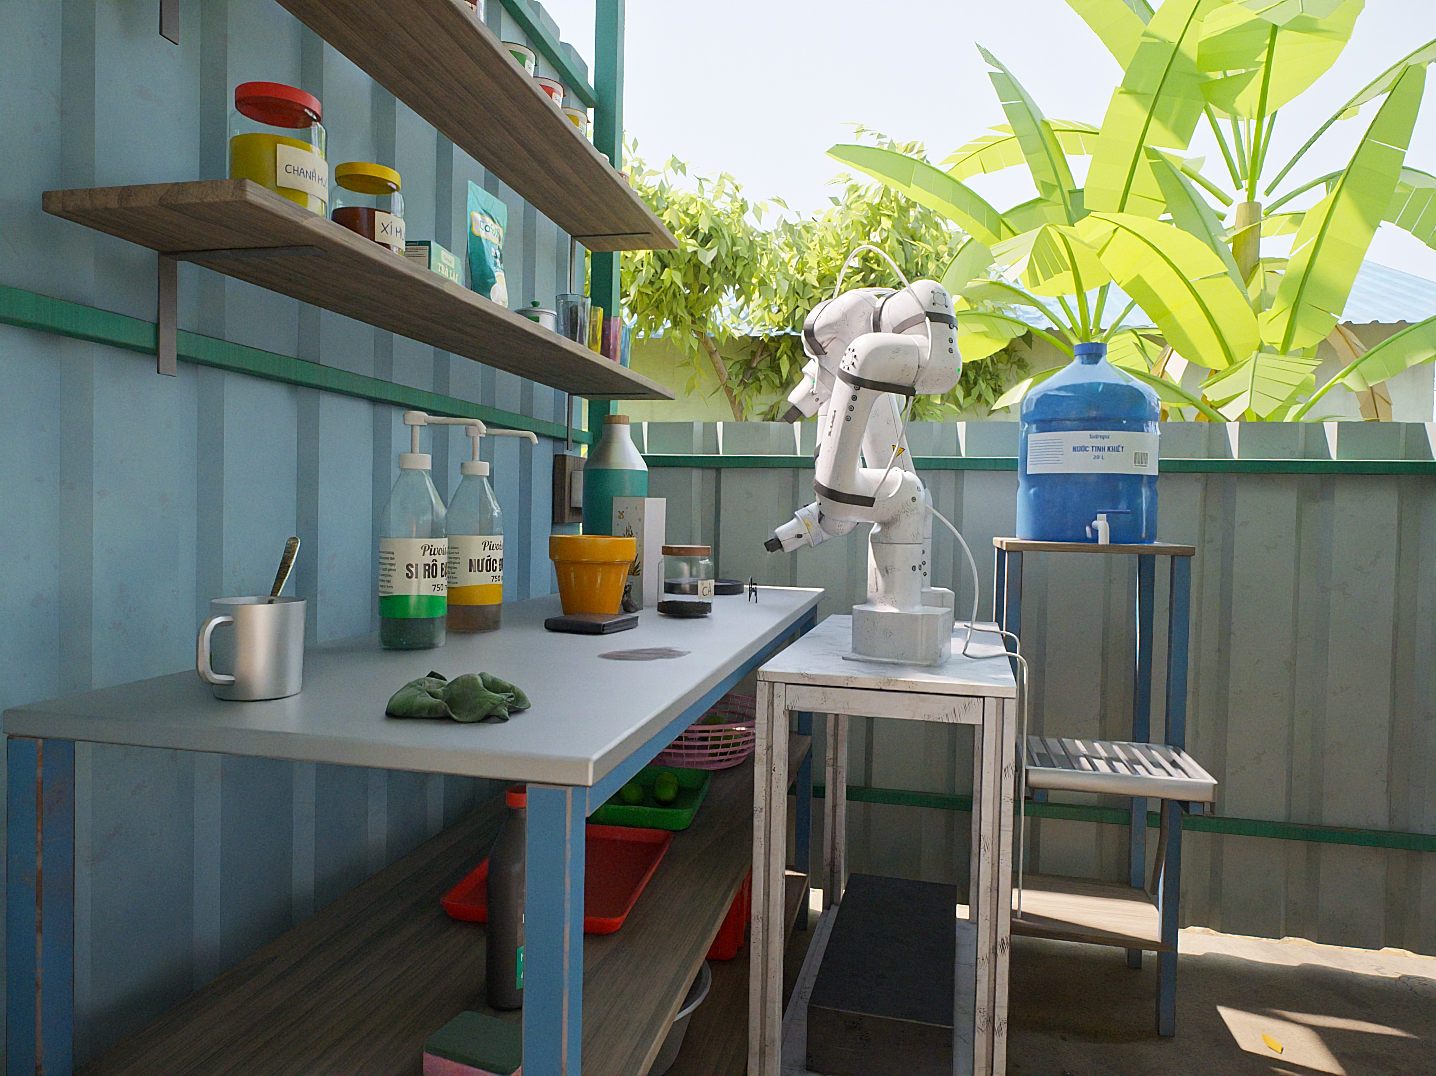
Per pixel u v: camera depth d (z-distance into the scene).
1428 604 2.037
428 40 1.276
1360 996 1.965
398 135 1.525
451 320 1.357
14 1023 0.786
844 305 1.445
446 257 1.332
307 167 1.003
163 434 1.072
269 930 1.271
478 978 1.035
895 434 1.682
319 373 1.294
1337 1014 1.891
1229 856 2.128
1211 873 2.155
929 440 2.256
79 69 0.966
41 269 0.943
